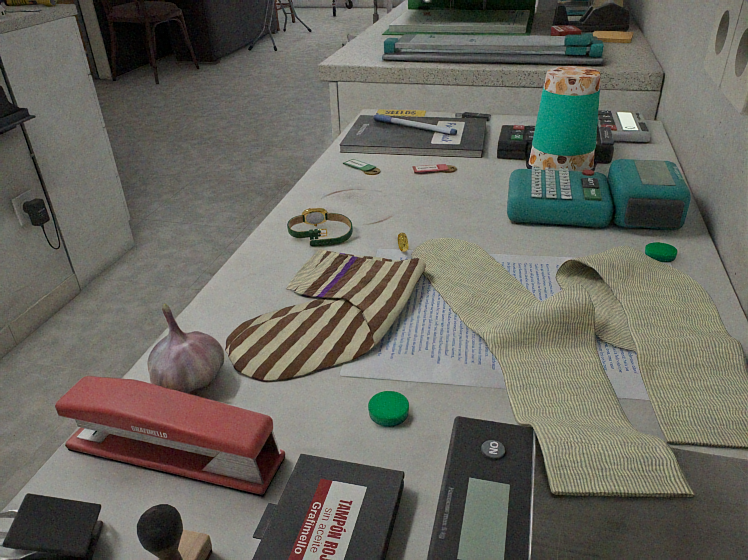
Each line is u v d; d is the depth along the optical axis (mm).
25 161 1848
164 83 4519
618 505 351
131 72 4833
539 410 450
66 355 1830
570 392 465
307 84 4387
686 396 457
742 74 520
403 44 1144
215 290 608
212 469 402
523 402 457
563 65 1085
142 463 416
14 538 339
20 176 1836
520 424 429
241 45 5411
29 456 1500
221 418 398
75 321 1977
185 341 470
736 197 611
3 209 1789
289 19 6714
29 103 1841
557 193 696
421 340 529
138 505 395
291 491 382
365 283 597
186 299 2066
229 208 2666
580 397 460
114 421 402
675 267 619
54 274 2008
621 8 1286
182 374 457
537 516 346
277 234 706
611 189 712
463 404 462
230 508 390
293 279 618
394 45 1146
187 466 410
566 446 378
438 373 492
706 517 343
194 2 4756
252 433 388
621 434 393
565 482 359
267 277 626
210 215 2612
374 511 368
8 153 1786
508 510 354
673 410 446
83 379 433
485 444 394
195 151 3283
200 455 417
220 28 5024
